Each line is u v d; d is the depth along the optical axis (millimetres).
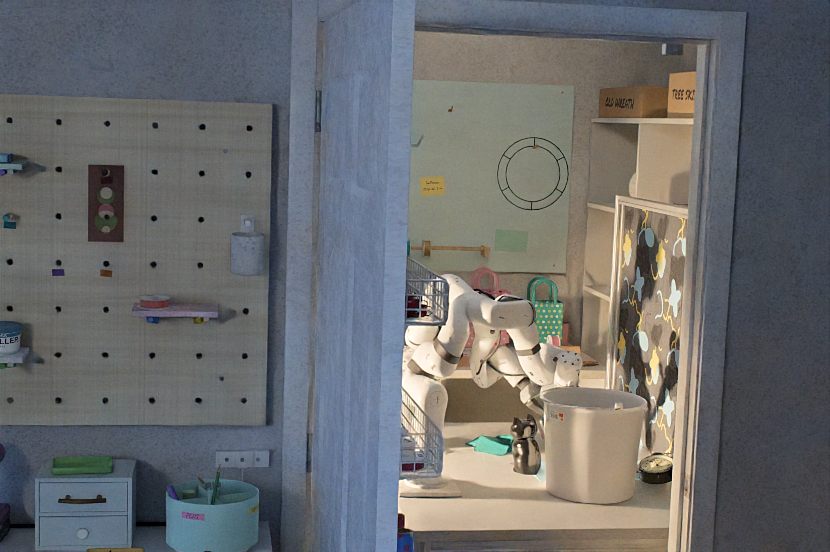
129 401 2874
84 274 2827
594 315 5470
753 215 3077
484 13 2911
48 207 2798
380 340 2050
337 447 2553
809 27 3041
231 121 2834
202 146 2831
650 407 4377
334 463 2620
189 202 2841
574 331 5499
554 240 5418
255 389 2913
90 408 2863
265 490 2982
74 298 2830
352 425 2372
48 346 2834
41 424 2852
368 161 2221
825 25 3047
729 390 3121
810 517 3192
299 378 2949
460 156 5316
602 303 5469
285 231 2917
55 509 2731
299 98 2871
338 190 2585
